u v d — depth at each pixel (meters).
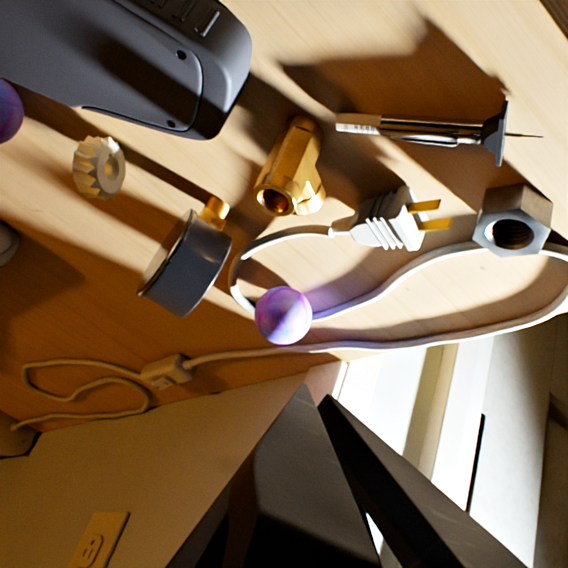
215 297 0.452
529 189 0.284
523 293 0.344
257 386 0.543
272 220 0.363
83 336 0.584
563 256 0.304
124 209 0.401
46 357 0.660
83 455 0.745
